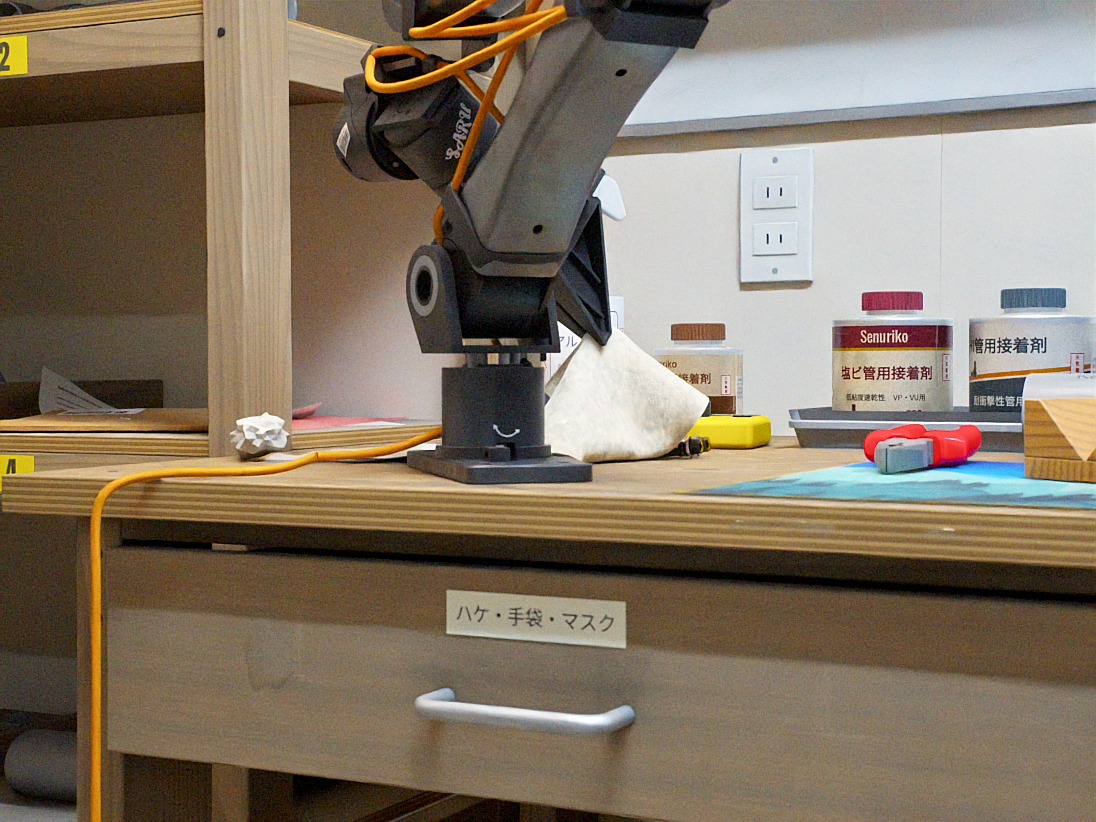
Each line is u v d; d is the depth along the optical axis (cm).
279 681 104.8
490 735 98.1
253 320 138.5
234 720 106.4
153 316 199.8
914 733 86.9
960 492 93.5
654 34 95.7
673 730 92.9
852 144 161.1
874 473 108.8
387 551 103.2
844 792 88.6
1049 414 101.9
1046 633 83.8
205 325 196.4
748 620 90.8
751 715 90.8
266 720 105.3
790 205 163.0
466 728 98.9
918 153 158.3
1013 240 154.6
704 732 92.1
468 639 98.7
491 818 171.8
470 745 98.8
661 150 169.9
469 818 168.2
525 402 108.7
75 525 205.9
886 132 159.6
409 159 115.5
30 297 208.2
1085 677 83.0
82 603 114.2
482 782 98.5
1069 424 101.7
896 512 85.8
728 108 165.6
